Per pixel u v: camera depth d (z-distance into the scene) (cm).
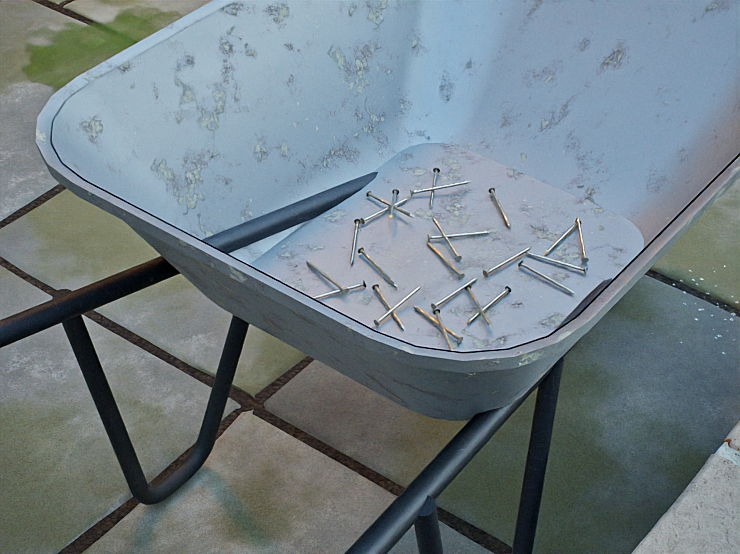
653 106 171.9
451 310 155.2
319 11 168.9
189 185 155.8
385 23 177.5
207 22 156.3
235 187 160.7
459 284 158.6
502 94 180.2
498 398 132.6
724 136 166.5
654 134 170.9
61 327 202.0
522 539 154.0
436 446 185.4
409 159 177.2
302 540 172.9
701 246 218.8
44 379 193.9
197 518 175.3
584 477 181.6
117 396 191.5
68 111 142.6
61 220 221.2
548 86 178.0
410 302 156.1
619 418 189.9
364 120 175.7
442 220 167.7
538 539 173.7
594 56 176.5
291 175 167.1
